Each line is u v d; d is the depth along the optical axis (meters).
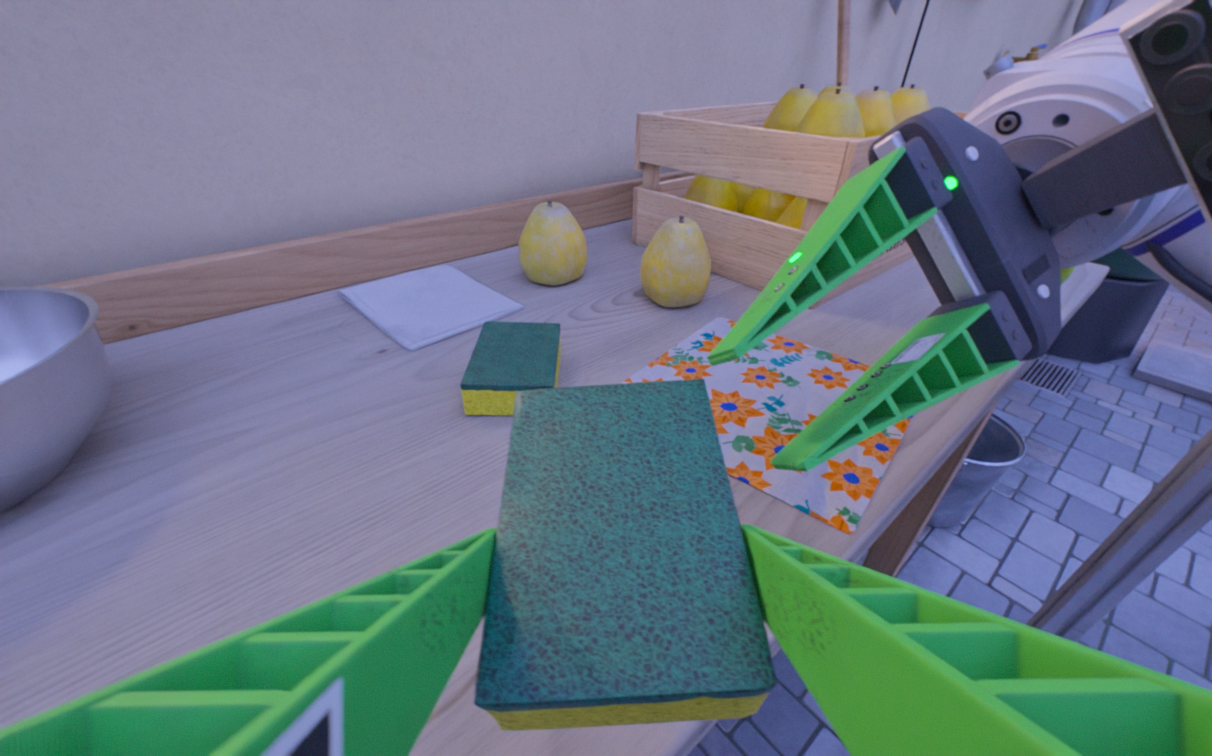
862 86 1.176
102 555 0.273
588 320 0.517
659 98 0.802
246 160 0.499
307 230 0.562
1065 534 1.310
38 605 0.249
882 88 1.240
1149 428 1.692
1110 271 1.863
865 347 0.476
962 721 0.053
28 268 0.435
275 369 0.432
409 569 0.105
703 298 0.566
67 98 0.407
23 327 0.355
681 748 0.204
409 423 0.372
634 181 0.799
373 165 0.576
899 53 1.218
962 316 0.198
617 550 0.132
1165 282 1.905
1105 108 0.200
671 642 0.115
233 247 0.524
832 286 0.174
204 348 0.461
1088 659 0.060
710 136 0.559
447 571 0.100
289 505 0.305
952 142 0.195
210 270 0.490
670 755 0.200
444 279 0.587
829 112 0.548
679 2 0.745
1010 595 1.159
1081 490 1.443
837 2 0.981
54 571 0.265
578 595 0.124
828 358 0.455
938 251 0.212
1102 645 1.066
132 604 0.250
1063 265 0.244
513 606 0.123
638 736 0.204
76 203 0.437
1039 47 1.543
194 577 0.263
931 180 0.192
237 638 0.068
